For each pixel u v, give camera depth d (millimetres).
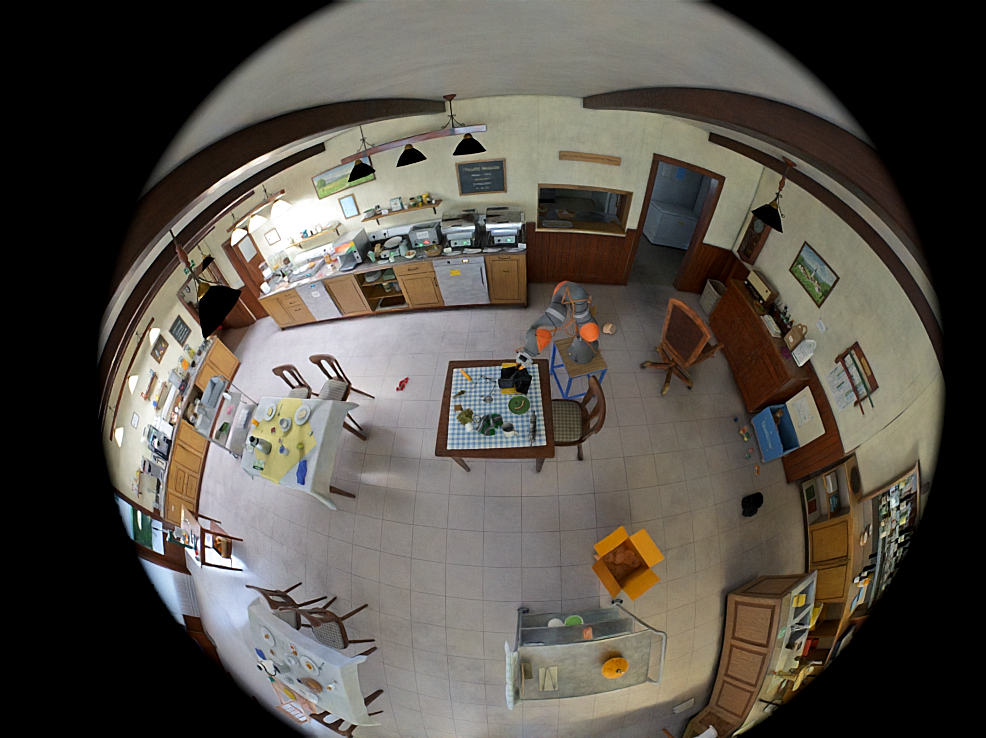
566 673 759
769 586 1012
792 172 791
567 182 2489
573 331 3234
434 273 2939
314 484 1497
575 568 1797
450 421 1786
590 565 1803
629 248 3215
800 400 1865
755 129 261
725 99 279
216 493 1760
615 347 3087
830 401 1412
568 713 831
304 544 1736
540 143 2077
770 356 2072
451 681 1095
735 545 1683
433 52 276
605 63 399
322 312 3266
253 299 3394
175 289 1349
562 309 1658
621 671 657
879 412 664
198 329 2169
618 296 3628
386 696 814
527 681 732
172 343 1488
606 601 1595
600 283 3784
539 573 1786
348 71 211
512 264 2880
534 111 1737
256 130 193
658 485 2161
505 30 192
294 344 3311
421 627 1440
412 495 2164
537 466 2077
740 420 2464
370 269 2757
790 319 2019
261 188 1709
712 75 194
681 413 2569
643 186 2413
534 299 3579
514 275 3016
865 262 646
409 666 1147
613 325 3192
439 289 3158
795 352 1849
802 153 170
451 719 740
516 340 3163
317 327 3488
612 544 1709
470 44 264
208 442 2152
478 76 687
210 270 2258
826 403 1460
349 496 2013
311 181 1990
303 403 1859
